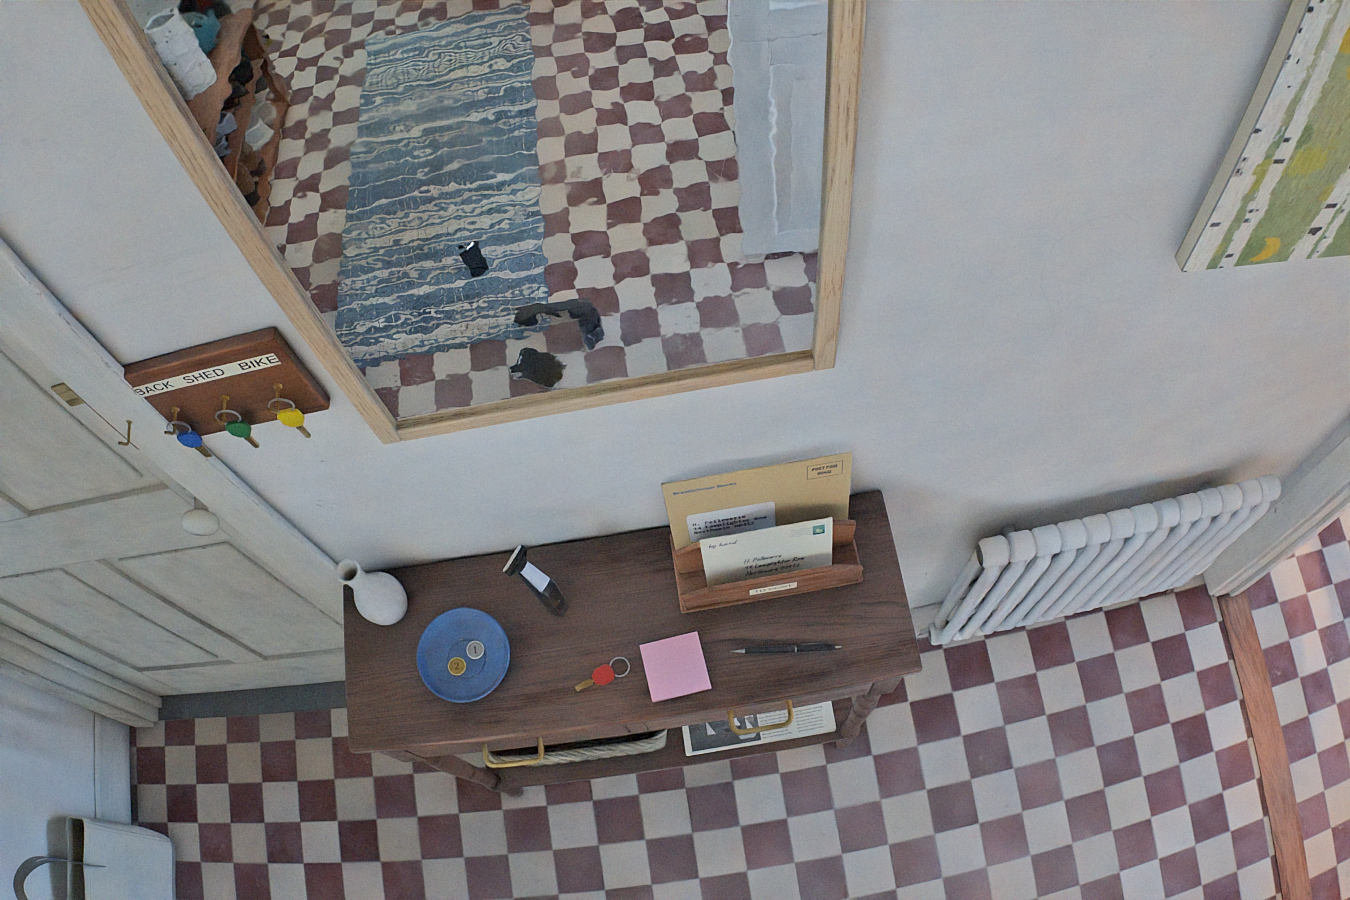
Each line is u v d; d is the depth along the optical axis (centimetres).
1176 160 70.9
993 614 169.9
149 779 195.3
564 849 184.1
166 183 58.0
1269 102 59.7
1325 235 77.4
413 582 126.0
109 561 131.1
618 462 108.5
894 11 55.3
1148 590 173.9
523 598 123.7
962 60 59.7
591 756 167.2
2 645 147.3
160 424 82.6
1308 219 74.7
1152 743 180.6
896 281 83.6
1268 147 64.8
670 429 103.2
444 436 97.3
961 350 96.4
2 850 139.6
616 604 122.3
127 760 196.7
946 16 55.9
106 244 61.7
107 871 158.7
